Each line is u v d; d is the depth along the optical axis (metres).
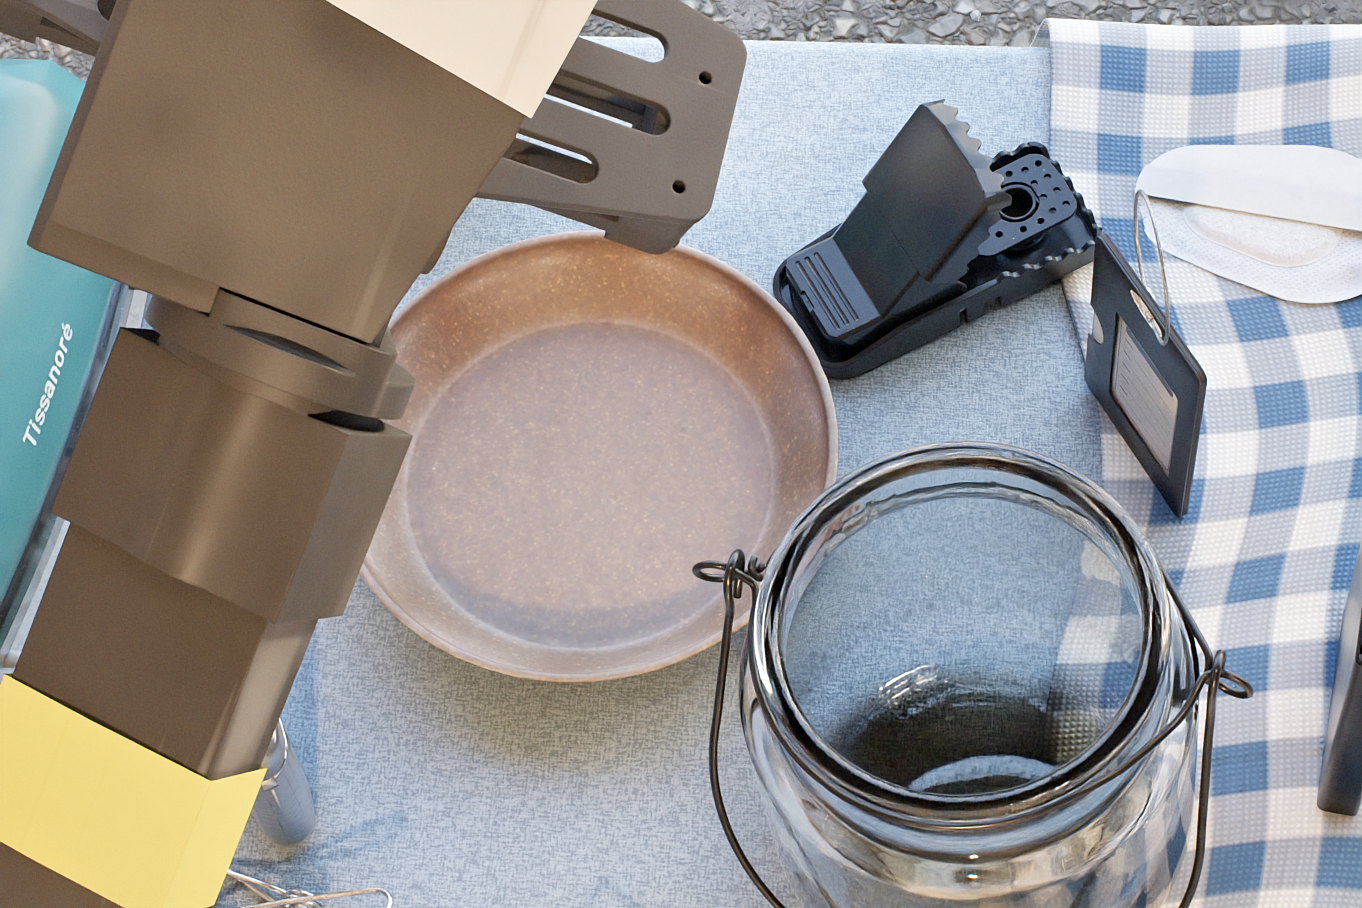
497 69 0.466
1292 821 0.802
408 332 0.875
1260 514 0.848
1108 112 0.918
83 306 0.898
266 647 0.484
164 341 0.481
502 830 0.817
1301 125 0.912
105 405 0.486
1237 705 0.820
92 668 0.490
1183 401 0.797
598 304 0.890
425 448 0.873
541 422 0.875
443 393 0.882
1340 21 2.014
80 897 0.491
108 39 0.461
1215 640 0.830
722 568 0.715
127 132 0.460
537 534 0.857
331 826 0.821
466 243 0.913
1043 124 0.920
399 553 0.852
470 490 0.865
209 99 0.461
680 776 0.822
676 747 0.826
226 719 0.482
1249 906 0.791
